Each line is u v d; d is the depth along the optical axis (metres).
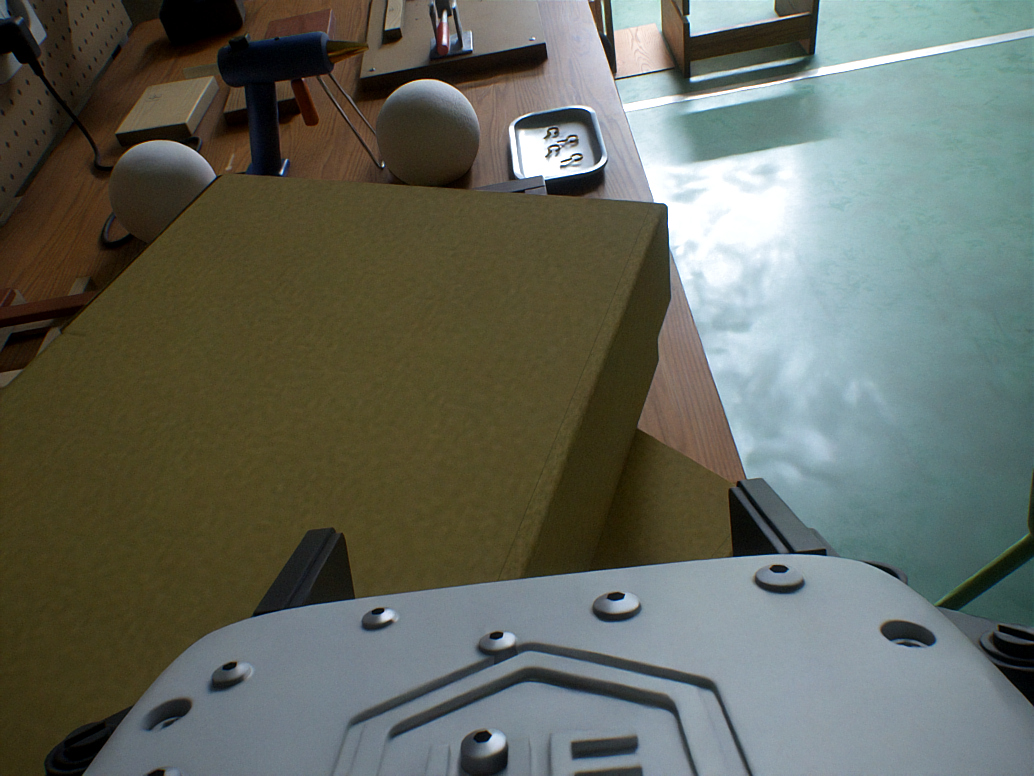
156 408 0.263
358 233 0.315
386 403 0.247
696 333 0.591
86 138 1.004
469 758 0.074
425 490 0.221
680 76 2.664
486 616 0.102
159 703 0.094
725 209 2.122
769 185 2.163
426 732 0.082
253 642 0.104
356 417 0.245
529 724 0.081
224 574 0.213
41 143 0.983
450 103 0.749
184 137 0.960
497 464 0.223
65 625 0.210
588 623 0.097
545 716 0.082
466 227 0.306
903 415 1.570
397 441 0.235
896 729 0.074
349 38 1.089
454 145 0.752
